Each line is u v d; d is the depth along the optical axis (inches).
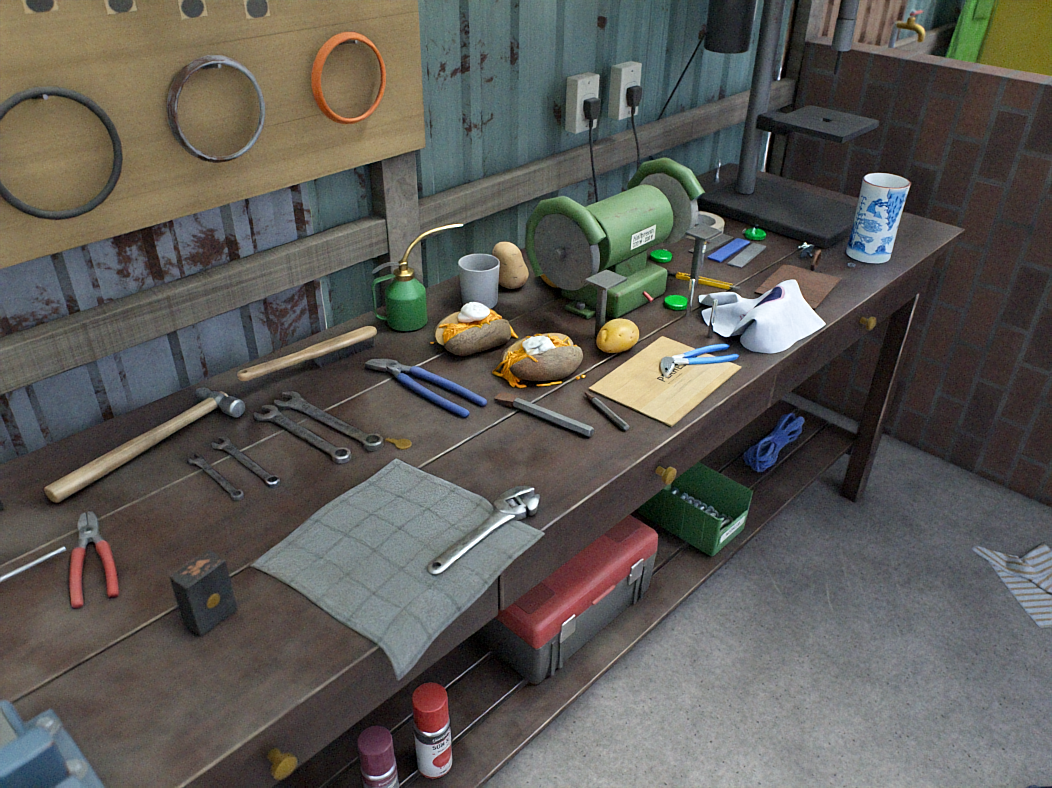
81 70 44.89
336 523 47.10
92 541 45.46
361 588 43.18
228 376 59.32
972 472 105.78
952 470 106.14
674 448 57.66
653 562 76.16
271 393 57.67
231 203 57.01
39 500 48.40
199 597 39.50
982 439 103.15
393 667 40.37
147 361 57.63
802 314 65.55
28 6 42.02
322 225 63.54
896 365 89.99
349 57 56.07
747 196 85.86
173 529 46.56
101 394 56.01
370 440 53.24
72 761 33.77
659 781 71.24
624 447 53.31
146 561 44.55
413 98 61.14
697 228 69.17
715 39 80.32
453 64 66.35
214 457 51.87
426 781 62.54
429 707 58.53
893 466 106.62
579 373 60.25
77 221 47.80
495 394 57.90
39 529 46.46
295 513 47.77
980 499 101.66
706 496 87.07
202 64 48.22
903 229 82.61
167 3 46.63
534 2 69.83
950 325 100.33
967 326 98.98
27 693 37.89
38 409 53.47
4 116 43.19
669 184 68.76
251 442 53.16
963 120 90.57
